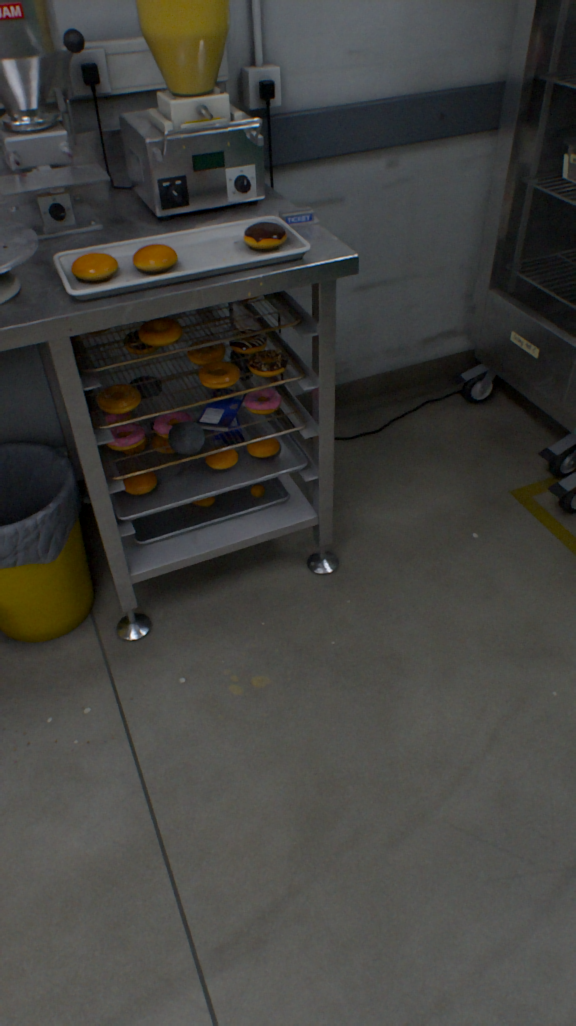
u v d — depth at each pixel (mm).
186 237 1447
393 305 2407
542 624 1849
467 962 1288
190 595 1955
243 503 1925
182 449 1619
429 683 1725
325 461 1767
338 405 2563
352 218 2155
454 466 2341
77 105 1696
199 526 1839
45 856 1446
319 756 1591
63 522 1650
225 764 1583
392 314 2428
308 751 1601
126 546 1816
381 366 2545
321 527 1906
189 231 1445
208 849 1447
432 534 2107
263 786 1543
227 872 1413
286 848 1445
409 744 1607
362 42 1869
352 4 1806
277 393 1780
